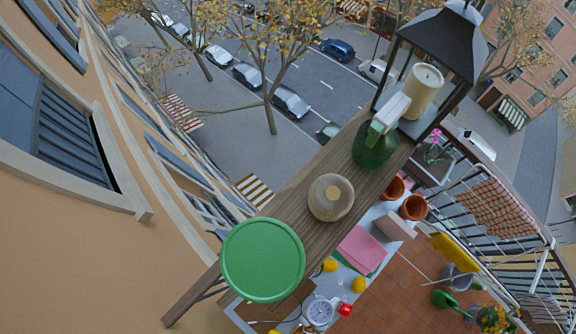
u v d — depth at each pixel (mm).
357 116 444
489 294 1398
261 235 257
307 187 398
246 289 236
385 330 1391
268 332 690
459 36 210
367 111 448
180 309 597
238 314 739
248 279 240
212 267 647
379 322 1418
